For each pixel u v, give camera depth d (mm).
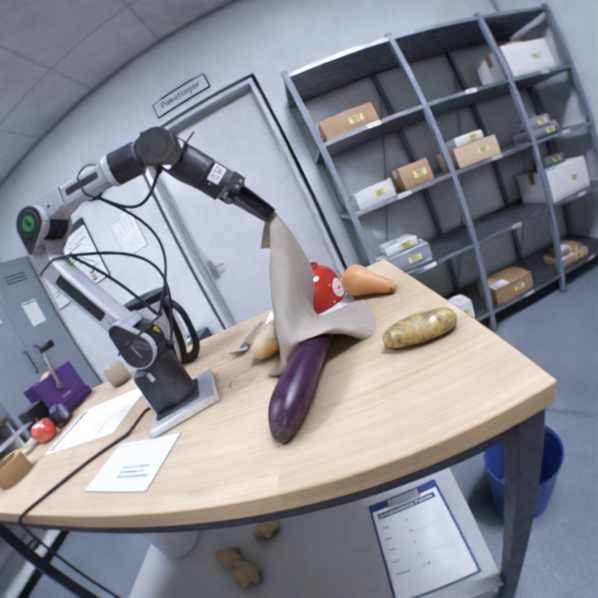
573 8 778
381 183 1345
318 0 1357
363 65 1309
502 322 1542
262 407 385
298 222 1921
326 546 688
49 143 1671
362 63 1278
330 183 1714
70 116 1612
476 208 1740
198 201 1896
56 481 394
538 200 1420
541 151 1569
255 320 804
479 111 1533
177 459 345
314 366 350
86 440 522
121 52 1366
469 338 309
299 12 1392
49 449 556
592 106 1058
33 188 1779
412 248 1430
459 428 210
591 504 504
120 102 1595
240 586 600
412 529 625
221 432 368
